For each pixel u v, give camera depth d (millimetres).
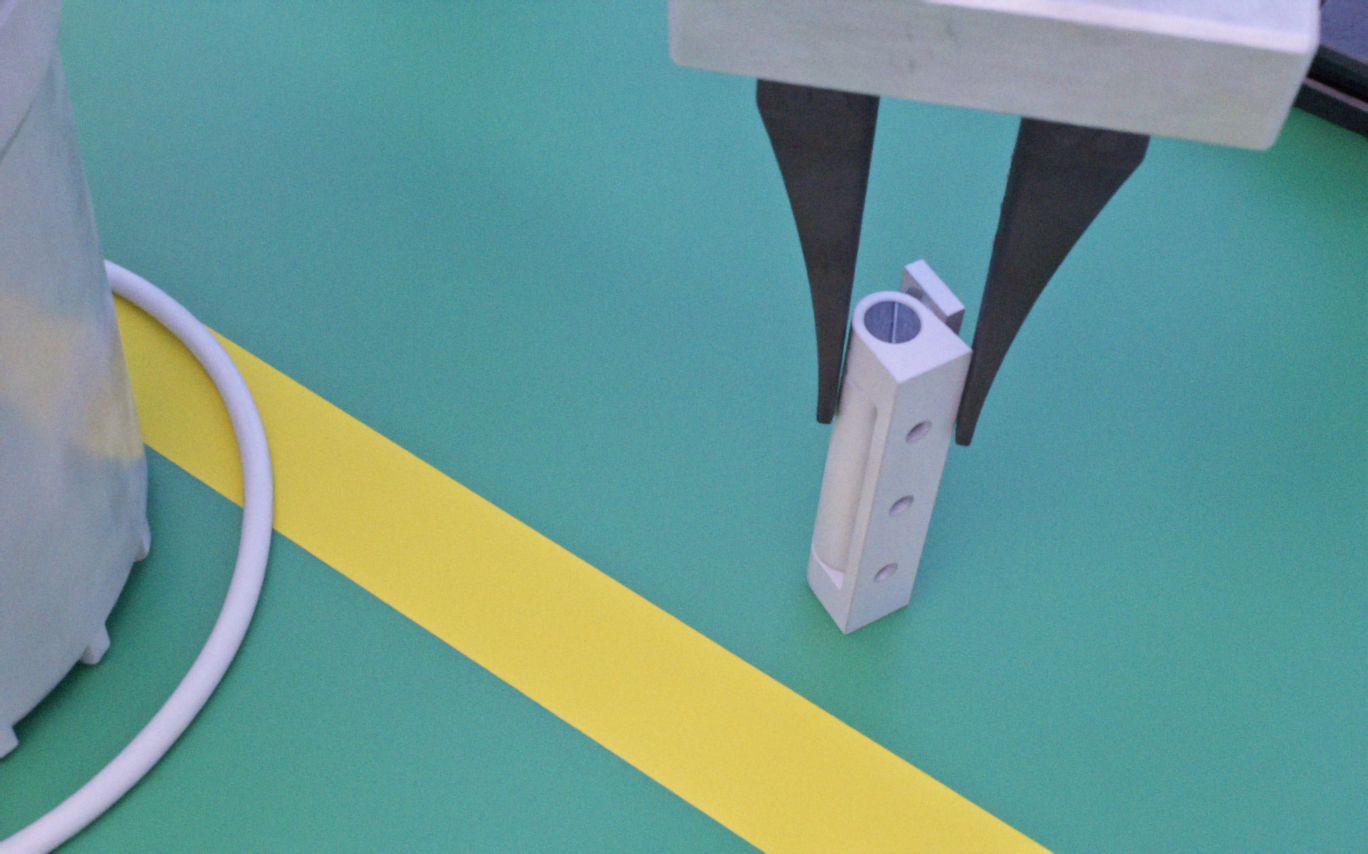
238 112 589
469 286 548
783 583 489
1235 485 518
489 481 505
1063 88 272
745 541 497
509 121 593
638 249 561
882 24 267
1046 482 515
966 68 272
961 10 262
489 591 483
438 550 490
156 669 463
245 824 439
